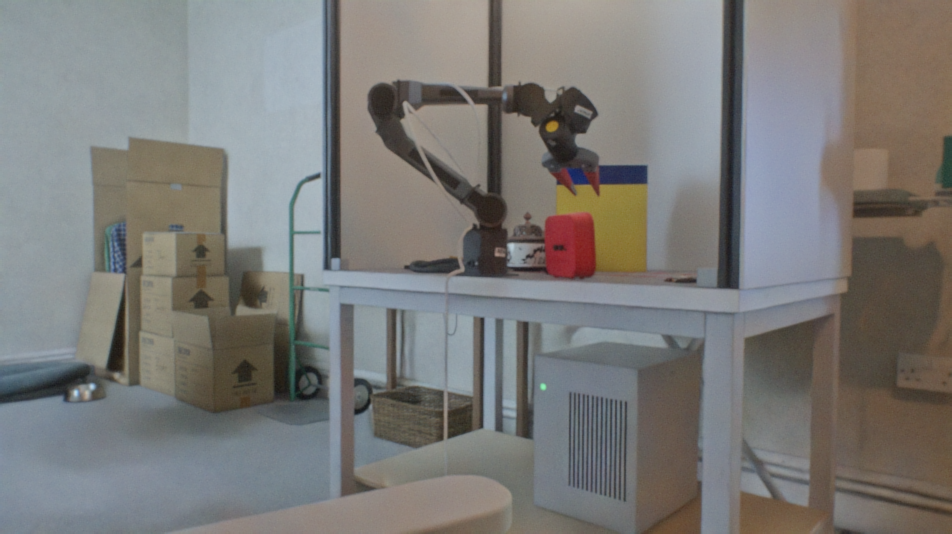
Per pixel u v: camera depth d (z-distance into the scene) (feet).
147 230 11.792
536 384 4.400
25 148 11.769
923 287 5.483
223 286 11.386
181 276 10.897
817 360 4.369
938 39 5.371
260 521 0.736
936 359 5.342
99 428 8.975
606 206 4.891
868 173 4.810
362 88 5.170
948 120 5.342
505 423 8.383
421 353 9.465
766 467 6.287
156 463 7.554
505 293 3.786
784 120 3.253
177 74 13.763
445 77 5.853
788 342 6.196
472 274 4.003
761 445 6.381
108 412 9.837
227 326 9.847
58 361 12.223
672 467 4.296
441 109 5.827
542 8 5.959
